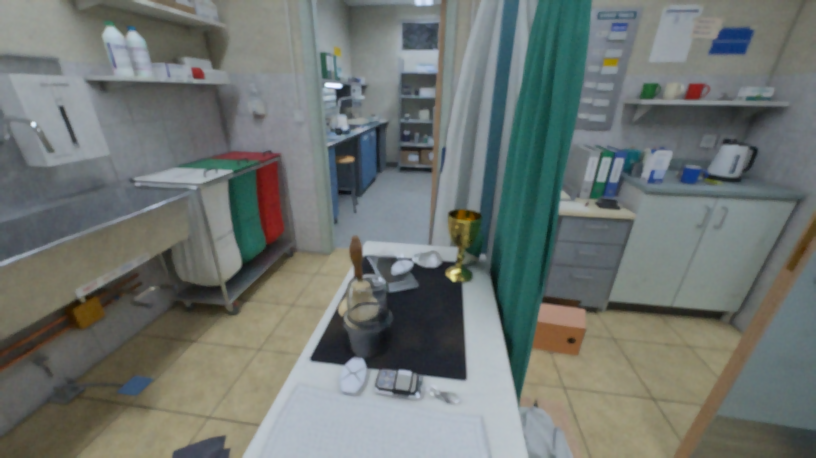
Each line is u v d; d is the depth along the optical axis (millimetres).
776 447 1104
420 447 382
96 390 1571
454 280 722
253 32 2260
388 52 5510
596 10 1917
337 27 4882
